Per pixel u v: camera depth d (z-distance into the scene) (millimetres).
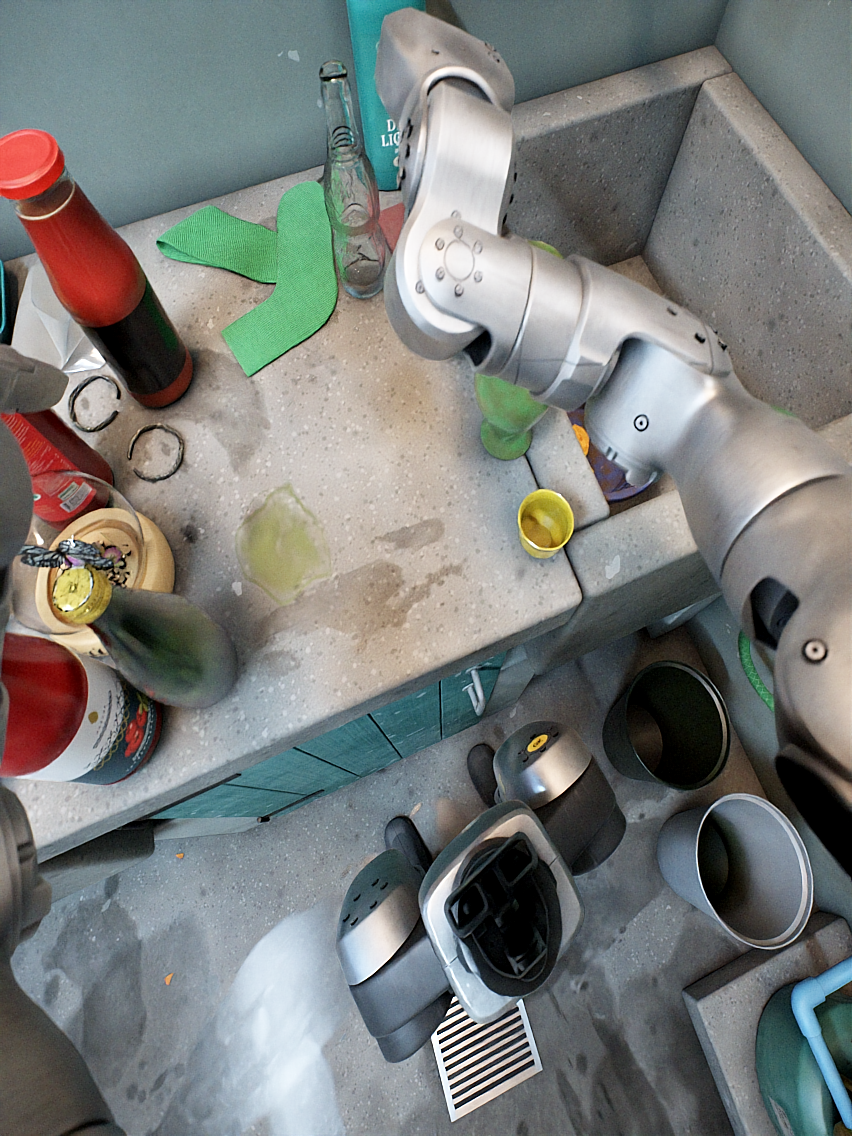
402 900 509
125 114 592
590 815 511
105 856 615
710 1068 1005
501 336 253
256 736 458
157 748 455
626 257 991
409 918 500
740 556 211
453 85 268
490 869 395
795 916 889
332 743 697
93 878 666
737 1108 934
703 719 1052
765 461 213
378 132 624
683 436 270
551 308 252
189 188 675
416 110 247
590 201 856
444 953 430
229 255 642
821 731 155
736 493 218
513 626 490
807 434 220
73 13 515
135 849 675
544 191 807
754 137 717
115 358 503
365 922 492
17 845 208
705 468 236
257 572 508
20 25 508
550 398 281
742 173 737
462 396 577
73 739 349
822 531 187
